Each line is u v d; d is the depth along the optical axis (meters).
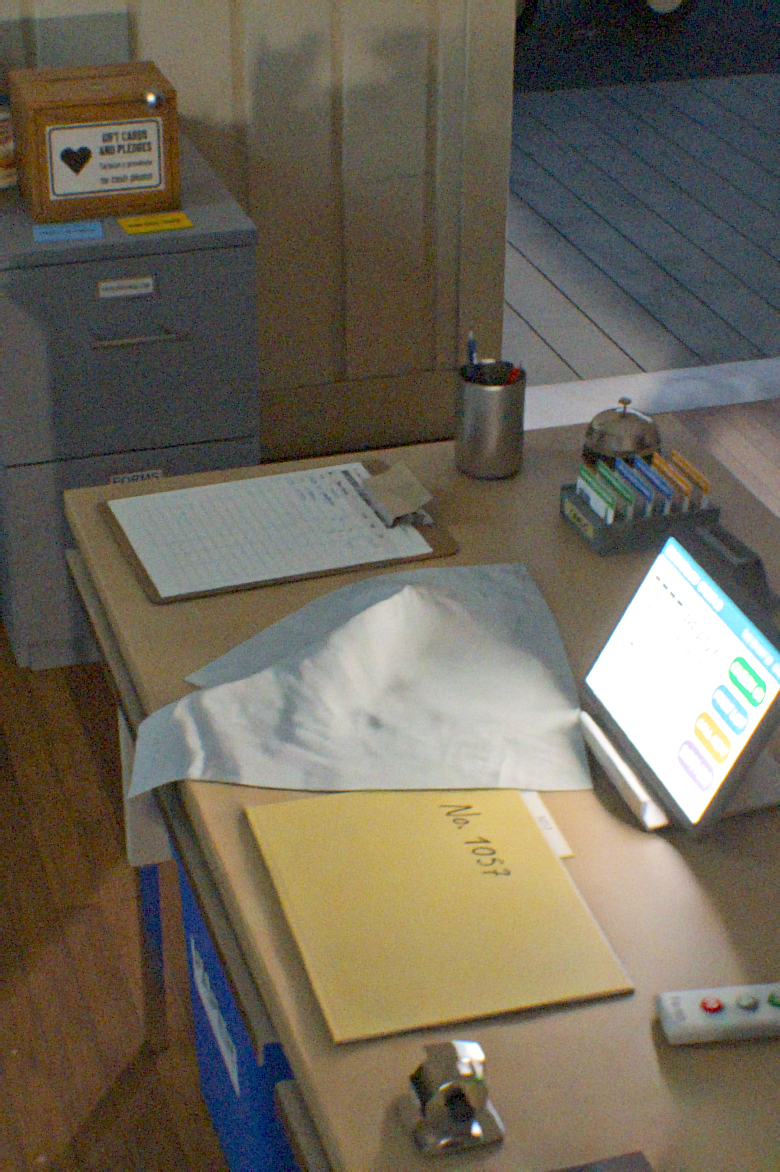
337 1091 1.478
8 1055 2.613
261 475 2.314
